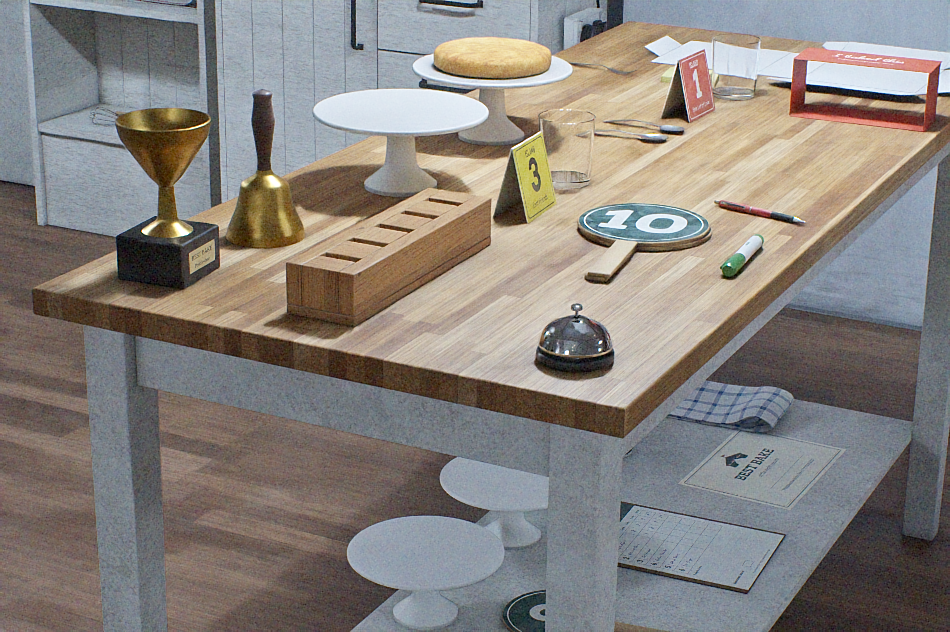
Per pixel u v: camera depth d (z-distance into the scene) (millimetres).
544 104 3125
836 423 3694
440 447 2135
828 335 4758
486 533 2994
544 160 2583
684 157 2837
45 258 5220
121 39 5508
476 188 2671
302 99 4730
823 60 3031
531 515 3301
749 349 4660
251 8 4717
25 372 4451
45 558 3592
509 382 2007
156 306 2206
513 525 3194
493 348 2098
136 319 2201
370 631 2921
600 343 2036
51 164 5423
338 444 4098
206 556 3610
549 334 2044
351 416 2178
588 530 2056
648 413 2011
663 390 2041
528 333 2143
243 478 3932
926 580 3564
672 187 2690
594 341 2032
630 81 3286
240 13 4735
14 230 5446
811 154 2864
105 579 2408
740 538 3223
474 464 3233
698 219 2510
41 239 5374
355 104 2661
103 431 2330
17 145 5828
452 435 2123
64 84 5458
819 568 3602
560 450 2041
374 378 2075
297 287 2172
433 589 2827
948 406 3632
